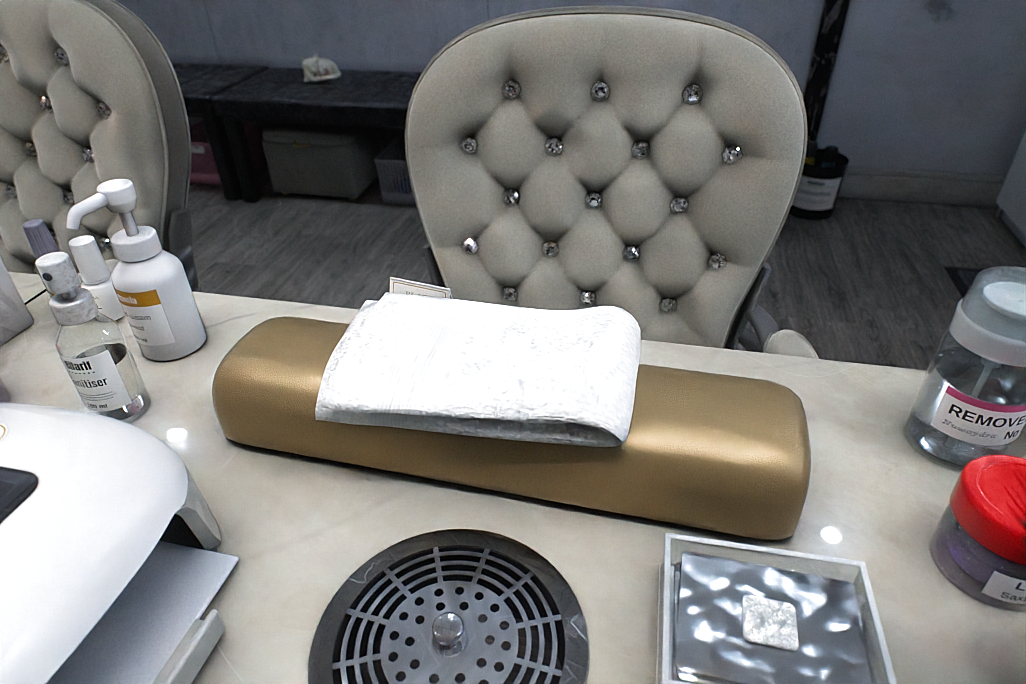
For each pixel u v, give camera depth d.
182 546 0.406
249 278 2.252
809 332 1.933
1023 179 2.320
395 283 0.561
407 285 0.557
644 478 0.403
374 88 2.560
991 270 2.193
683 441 0.400
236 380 0.461
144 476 0.350
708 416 0.411
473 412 0.402
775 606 0.348
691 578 0.364
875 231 2.438
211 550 0.408
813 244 2.367
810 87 2.483
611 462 0.405
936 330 1.928
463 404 0.405
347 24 2.730
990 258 2.261
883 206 2.609
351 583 0.391
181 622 0.365
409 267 2.291
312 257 2.364
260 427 0.465
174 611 0.371
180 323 0.564
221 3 2.793
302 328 0.498
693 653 0.331
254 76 2.734
